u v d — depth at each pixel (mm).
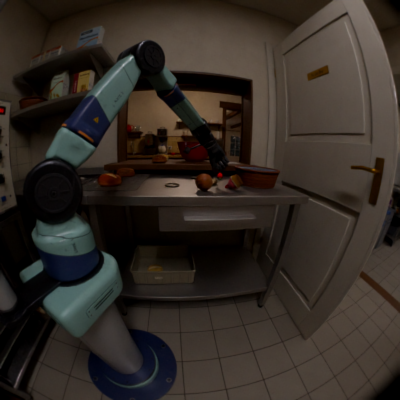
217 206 646
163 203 610
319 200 737
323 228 687
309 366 394
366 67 283
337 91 502
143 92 3369
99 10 685
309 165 802
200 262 1144
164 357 556
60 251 227
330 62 472
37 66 569
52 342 461
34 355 308
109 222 1243
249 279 953
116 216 1234
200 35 890
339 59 409
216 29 877
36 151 1003
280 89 978
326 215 674
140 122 3574
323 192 697
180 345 669
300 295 773
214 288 890
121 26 793
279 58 883
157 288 873
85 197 574
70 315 180
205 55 950
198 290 875
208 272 1037
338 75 459
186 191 680
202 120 590
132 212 1237
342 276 497
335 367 304
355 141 474
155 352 580
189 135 3771
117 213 1228
